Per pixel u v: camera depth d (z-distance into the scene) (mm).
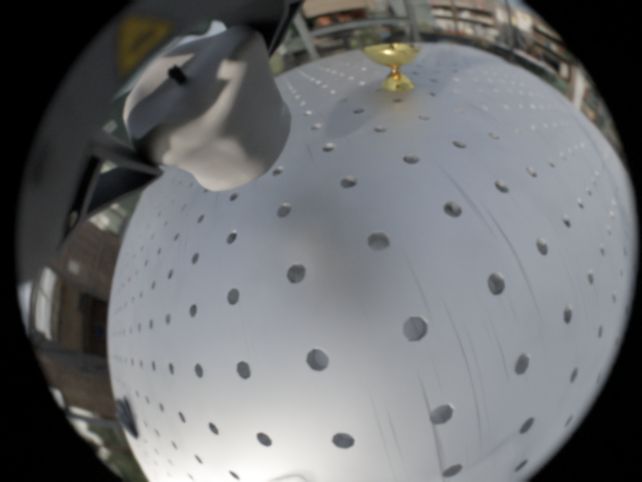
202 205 187
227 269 129
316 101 219
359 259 101
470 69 184
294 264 113
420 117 144
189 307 127
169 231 198
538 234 65
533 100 105
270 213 138
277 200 142
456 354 63
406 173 116
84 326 1156
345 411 67
